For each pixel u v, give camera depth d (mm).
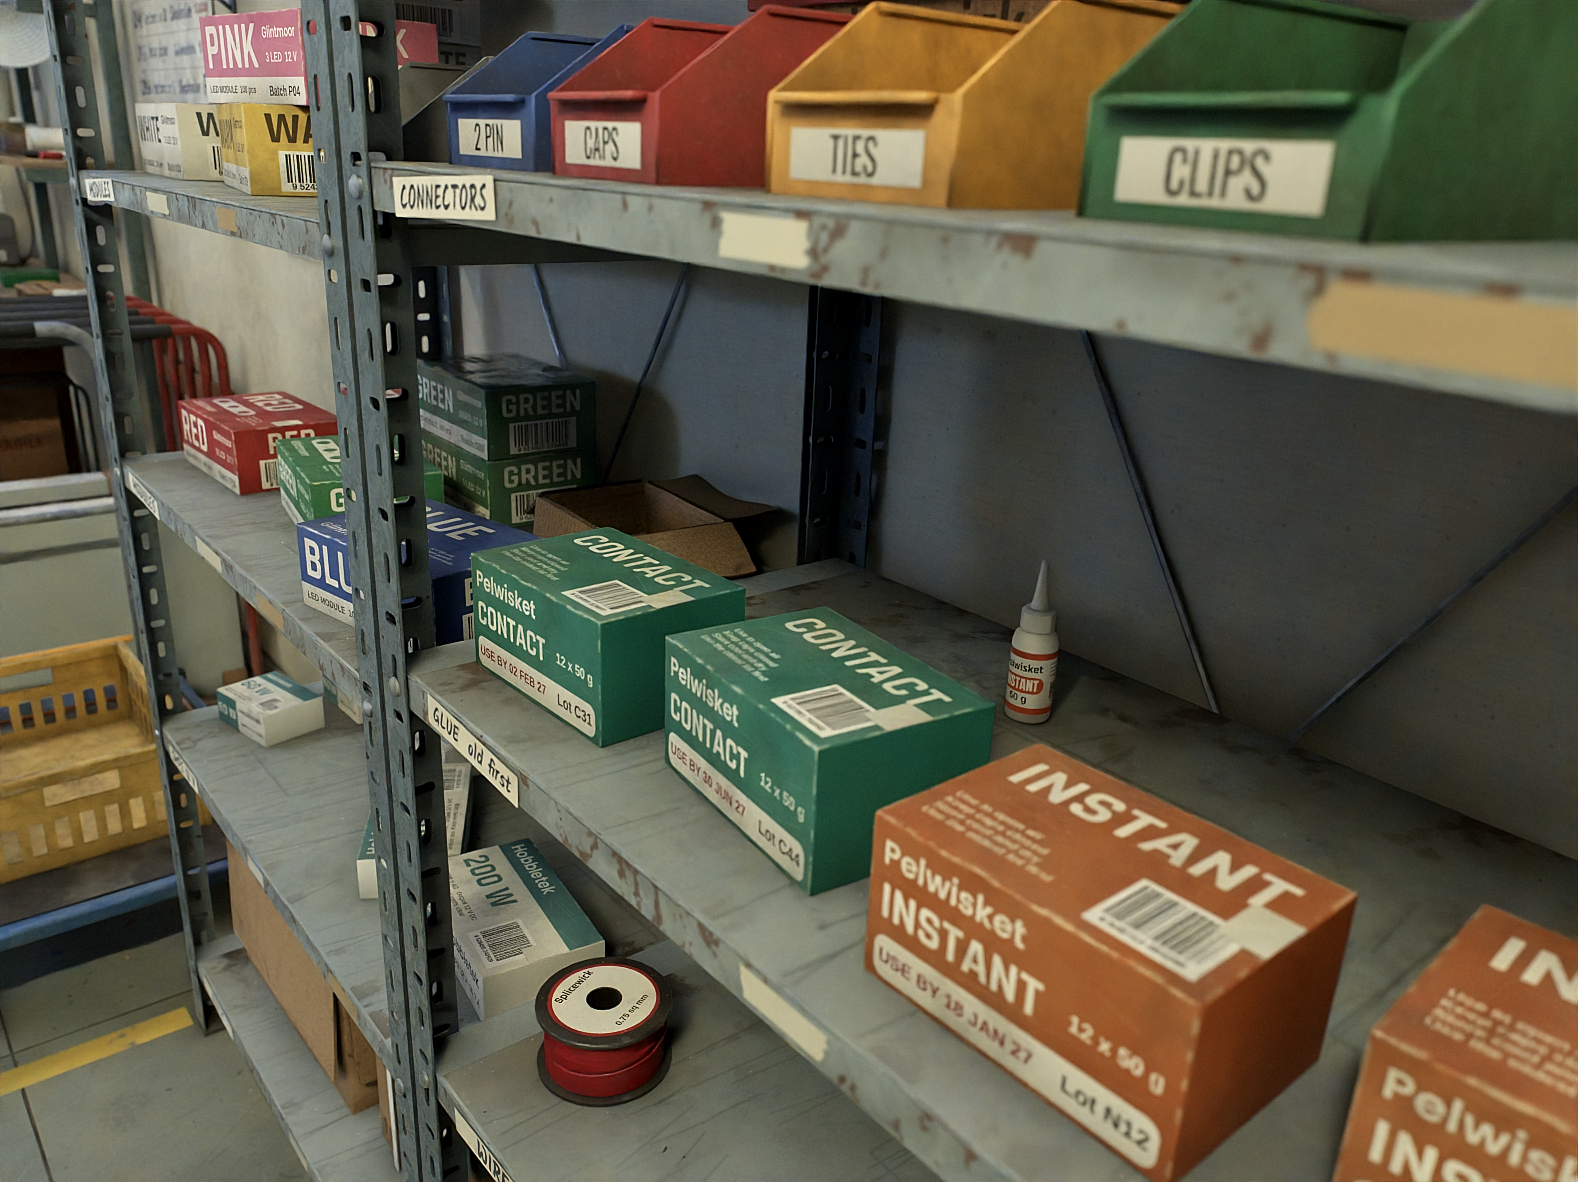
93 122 1409
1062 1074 484
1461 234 379
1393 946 606
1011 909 488
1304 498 794
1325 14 476
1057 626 976
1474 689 733
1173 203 400
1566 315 263
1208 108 383
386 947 1011
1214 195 387
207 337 2492
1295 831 707
